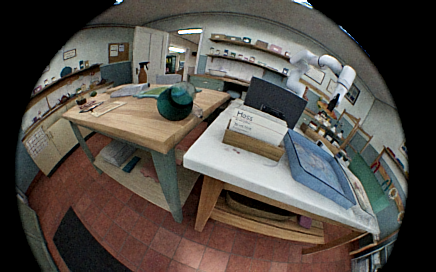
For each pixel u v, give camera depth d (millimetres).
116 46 864
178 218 754
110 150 818
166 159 321
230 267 692
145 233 754
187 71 3991
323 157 352
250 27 821
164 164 332
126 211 824
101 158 873
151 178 854
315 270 610
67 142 860
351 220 169
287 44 849
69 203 622
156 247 704
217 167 212
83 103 419
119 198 879
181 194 815
